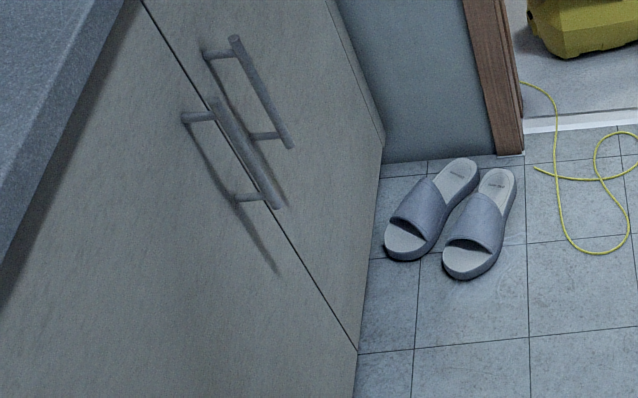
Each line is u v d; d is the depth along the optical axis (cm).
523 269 148.5
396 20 137.9
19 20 61.2
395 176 163.6
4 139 53.3
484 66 146.5
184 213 77.5
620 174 161.7
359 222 134.6
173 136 76.8
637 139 168.2
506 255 150.6
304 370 104.1
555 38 177.4
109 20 64.5
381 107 153.3
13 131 53.7
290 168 106.0
